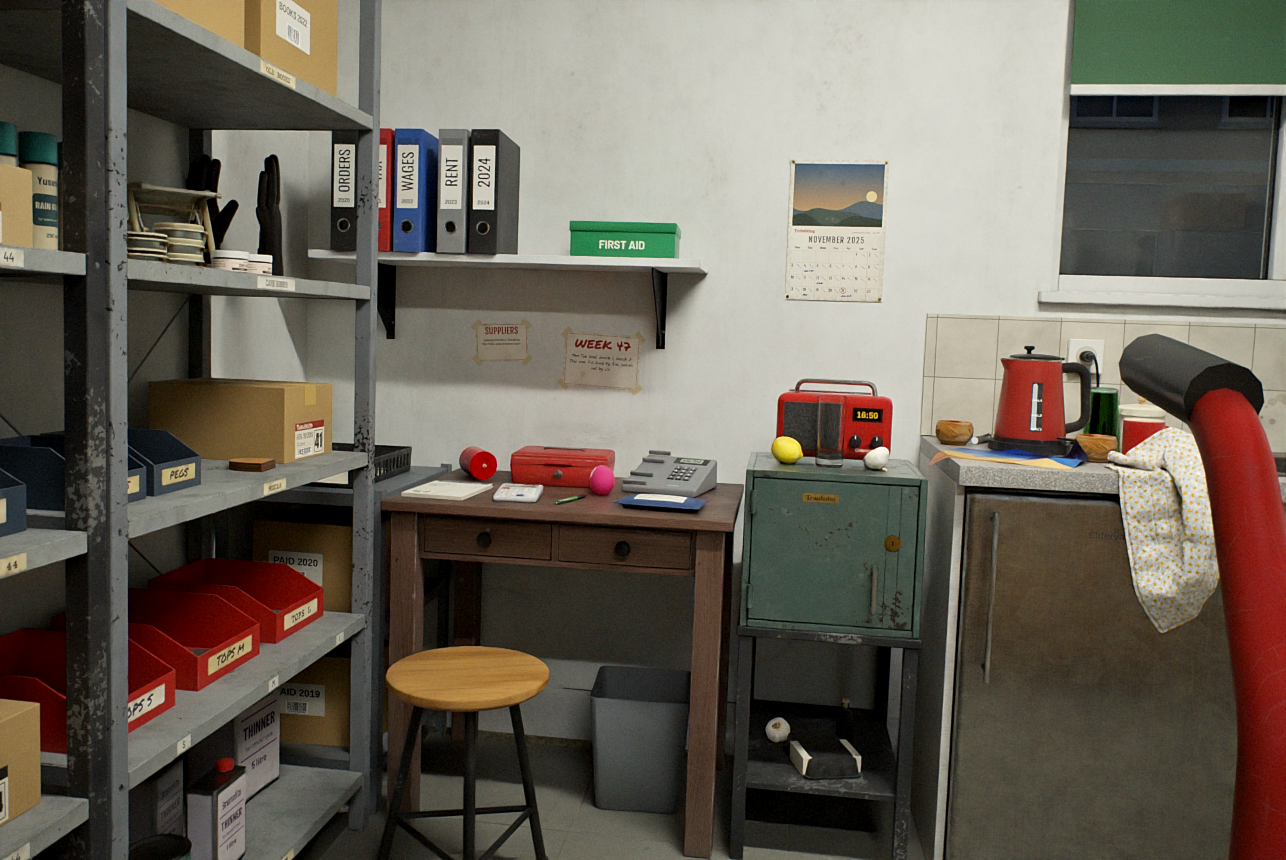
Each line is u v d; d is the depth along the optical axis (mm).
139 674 1701
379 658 2366
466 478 2638
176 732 1589
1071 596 2029
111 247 1358
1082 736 2045
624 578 2793
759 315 2691
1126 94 2569
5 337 1768
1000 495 2041
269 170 2058
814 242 2654
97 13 1310
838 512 2156
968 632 2063
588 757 2745
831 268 2652
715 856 2251
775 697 2754
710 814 2230
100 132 1326
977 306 2608
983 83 2570
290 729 2482
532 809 2135
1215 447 410
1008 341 2595
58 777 1460
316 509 2619
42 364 1859
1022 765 2066
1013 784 2071
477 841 2280
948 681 2116
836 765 2262
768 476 2171
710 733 2218
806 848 2300
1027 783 2067
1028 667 2051
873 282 2639
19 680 1500
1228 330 2517
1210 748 2010
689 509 2244
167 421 2051
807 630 2182
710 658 2206
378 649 2361
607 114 2713
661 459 2611
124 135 1373
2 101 1737
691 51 2670
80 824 1370
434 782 2564
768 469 2184
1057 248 2689
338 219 2557
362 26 2172
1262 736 364
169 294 2231
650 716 2405
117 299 1374
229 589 2041
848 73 2616
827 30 2616
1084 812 2054
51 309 1875
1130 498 1994
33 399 1840
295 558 2452
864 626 2164
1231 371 426
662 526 2182
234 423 2024
